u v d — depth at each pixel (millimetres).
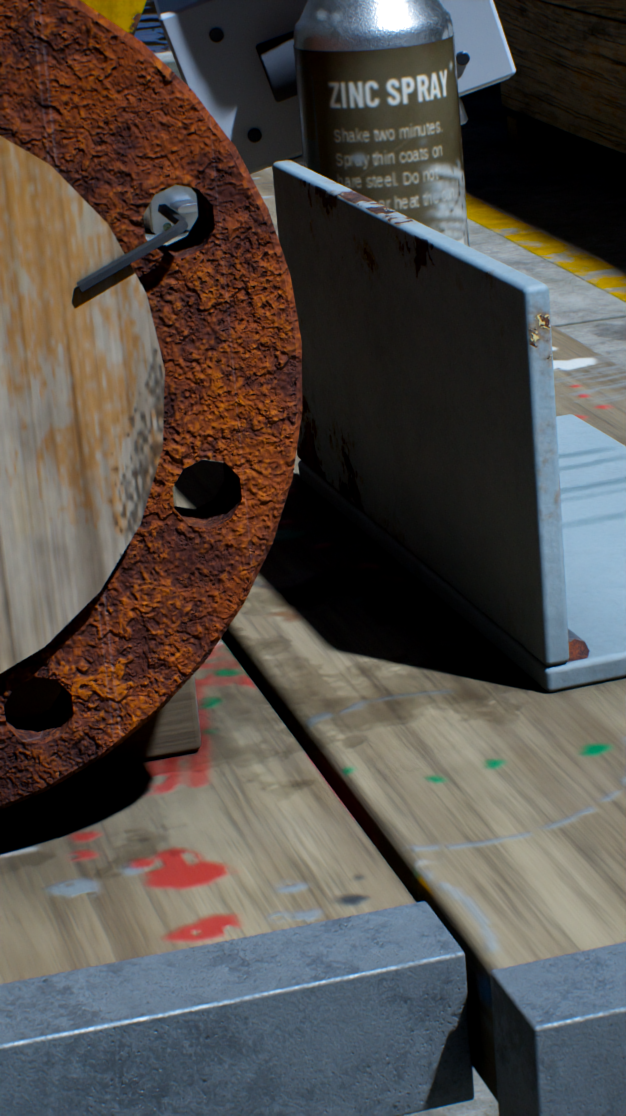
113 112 605
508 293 709
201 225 630
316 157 1025
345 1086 592
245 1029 581
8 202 599
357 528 892
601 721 713
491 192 5430
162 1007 577
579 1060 559
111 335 615
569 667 735
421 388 796
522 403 713
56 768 649
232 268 624
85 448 622
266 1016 581
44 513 624
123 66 602
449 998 593
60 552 627
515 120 5868
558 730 709
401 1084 596
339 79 1005
